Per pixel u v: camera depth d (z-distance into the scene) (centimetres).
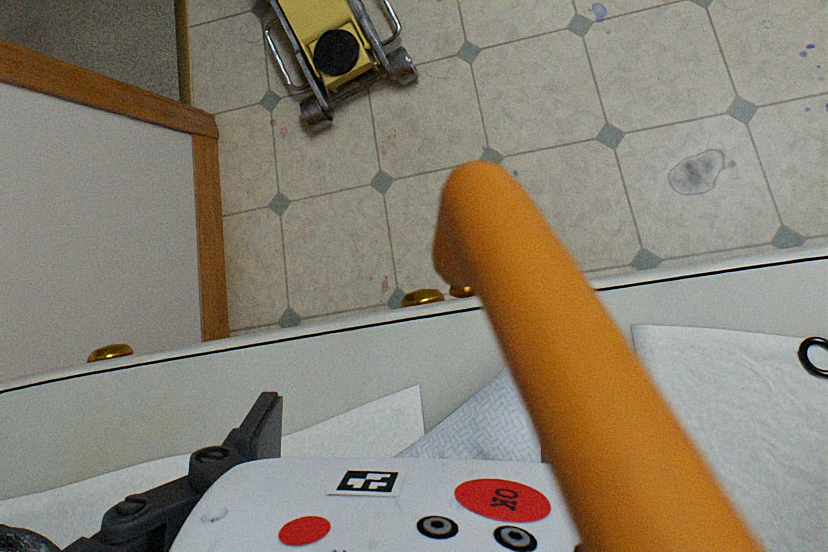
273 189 138.5
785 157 114.3
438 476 15.5
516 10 134.6
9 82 95.4
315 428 35.4
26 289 90.6
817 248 31.9
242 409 36.9
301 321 129.3
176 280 122.1
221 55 151.2
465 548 12.4
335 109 139.7
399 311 36.4
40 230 95.0
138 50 157.9
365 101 138.3
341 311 127.7
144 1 161.4
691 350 31.7
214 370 37.9
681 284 32.7
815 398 30.1
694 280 32.6
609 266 117.0
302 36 135.2
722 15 123.5
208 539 13.3
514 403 31.0
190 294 125.2
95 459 38.4
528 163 125.6
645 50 125.5
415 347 35.2
